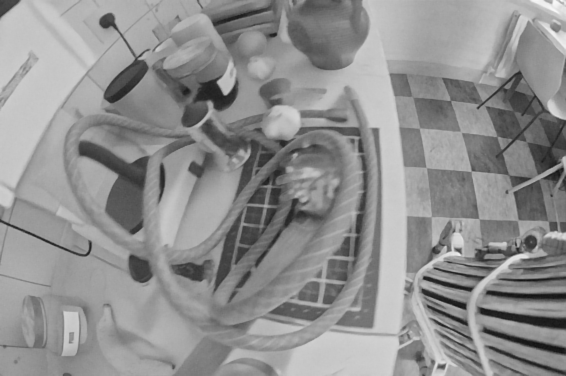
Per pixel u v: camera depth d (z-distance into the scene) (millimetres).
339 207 113
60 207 237
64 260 312
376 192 233
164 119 332
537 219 797
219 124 240
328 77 330
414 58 1306
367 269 204
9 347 140
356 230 222
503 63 942
